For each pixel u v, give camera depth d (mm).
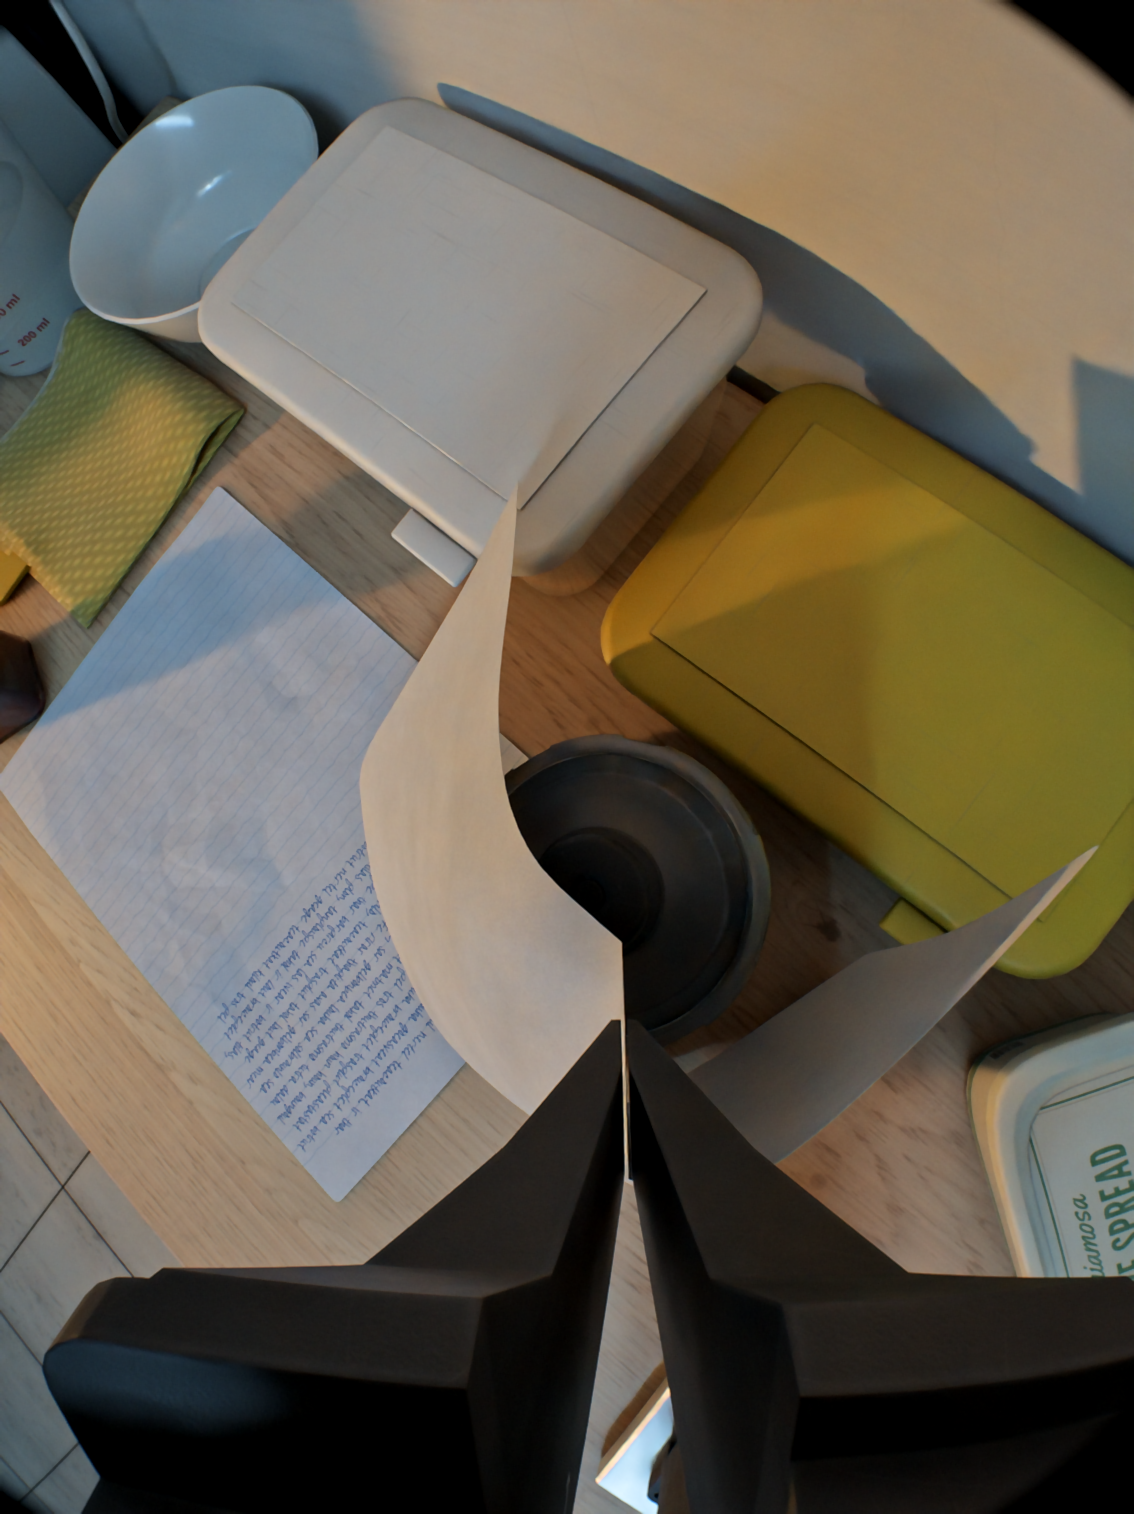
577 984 137
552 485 259
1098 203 162
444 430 271
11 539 425
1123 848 238
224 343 302
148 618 405
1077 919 239
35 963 397
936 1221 283
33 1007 394
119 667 406
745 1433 50
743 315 251
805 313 285
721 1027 313
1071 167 159
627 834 148
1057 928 240
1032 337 216
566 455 260
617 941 131
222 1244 352
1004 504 261
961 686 256
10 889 408
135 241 406
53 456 434
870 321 263
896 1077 294
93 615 411
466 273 278
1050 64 137
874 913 304
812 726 266
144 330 371
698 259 258
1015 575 256
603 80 243
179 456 403
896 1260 284
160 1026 374
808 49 182
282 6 314
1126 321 186
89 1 412
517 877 140
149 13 391
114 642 409
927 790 255
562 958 137
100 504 419
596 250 266
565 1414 69
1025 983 287
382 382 280
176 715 394
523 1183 76
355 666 373
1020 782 248
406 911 256
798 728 268
